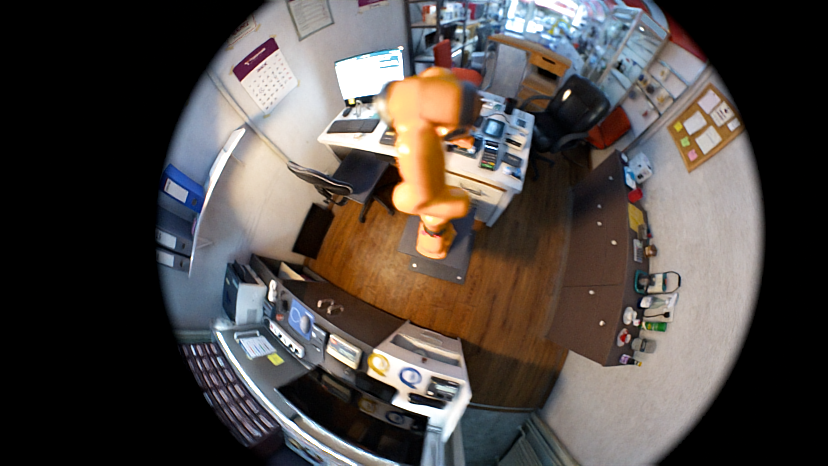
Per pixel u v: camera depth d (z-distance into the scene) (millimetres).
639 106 875
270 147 643
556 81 2646
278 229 944
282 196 907
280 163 785
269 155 662
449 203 528
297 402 243
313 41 419
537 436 825
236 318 372
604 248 1019
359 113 974
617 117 1201
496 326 1370
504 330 1363
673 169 605
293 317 632
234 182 447
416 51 1488
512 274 1499
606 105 867
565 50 2232
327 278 1373
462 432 1025
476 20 1556
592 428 474
